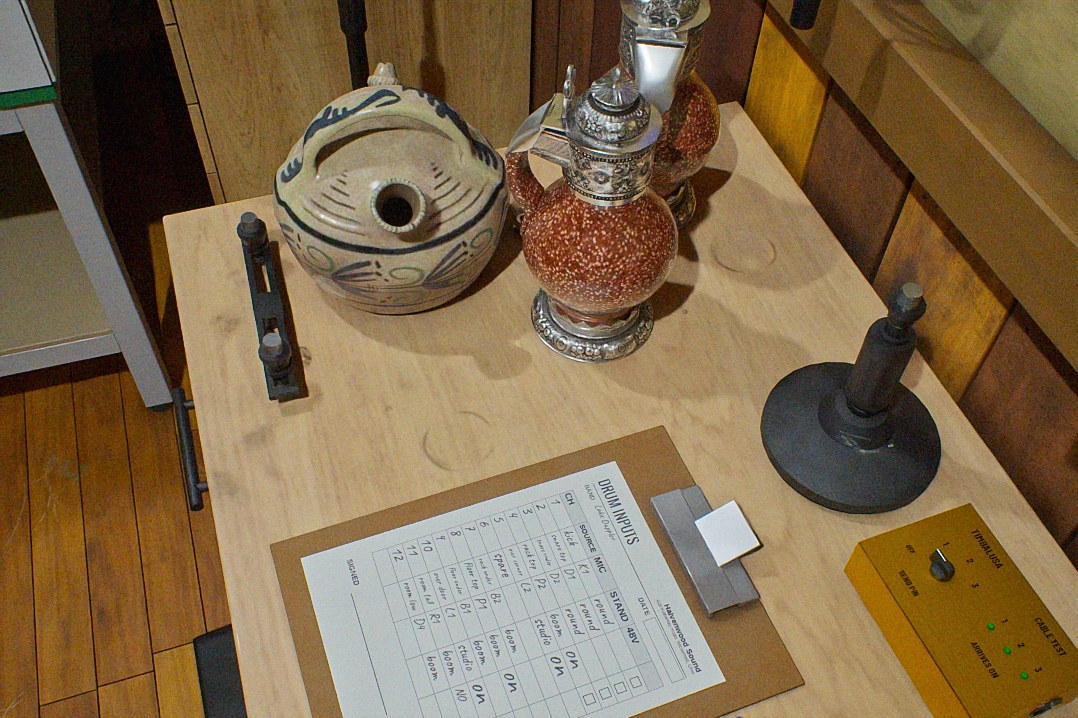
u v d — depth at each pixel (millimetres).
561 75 1737
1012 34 742
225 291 941
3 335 1706
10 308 1743
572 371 894
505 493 813
